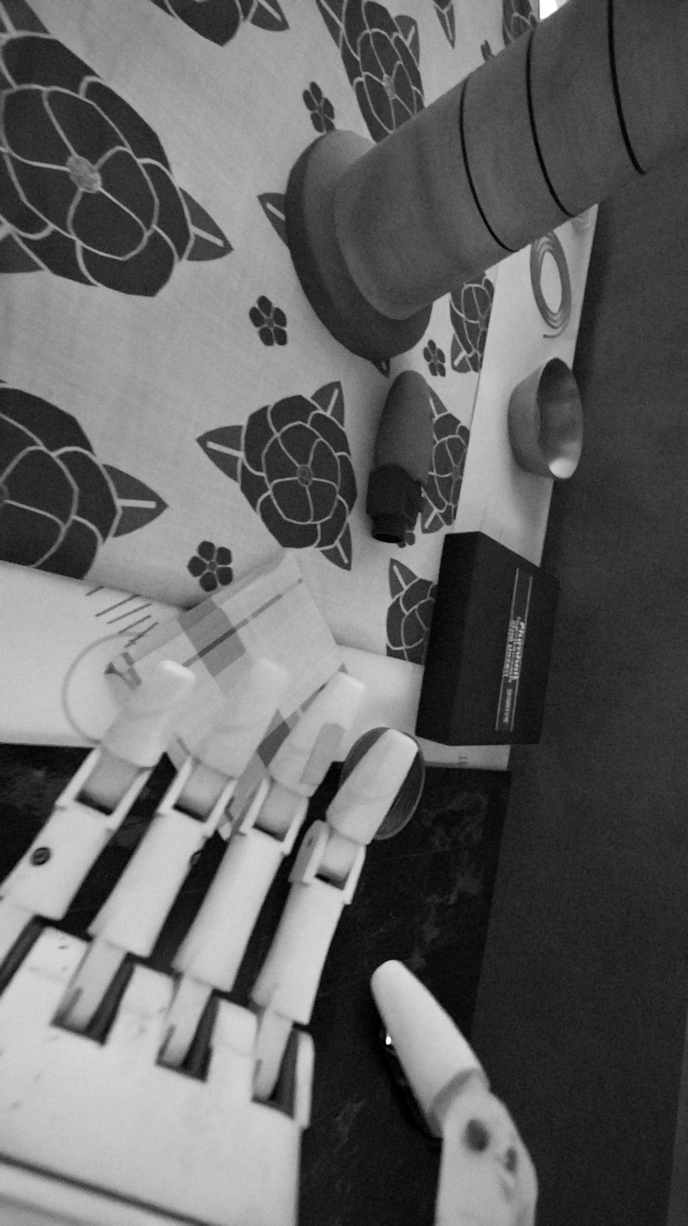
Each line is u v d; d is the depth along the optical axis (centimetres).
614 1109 33.0
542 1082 36.2
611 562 42.6
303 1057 10.3
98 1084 7.9
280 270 22.7
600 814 38.1
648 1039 32.7
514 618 35.4
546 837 40.4
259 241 21.9
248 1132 8.5
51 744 17.0
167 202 18.9
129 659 18.3
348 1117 28.6
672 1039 31.9
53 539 16.6
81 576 17.3
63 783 17.0
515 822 42.5
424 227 20.6
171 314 19.2
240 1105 8.8
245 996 23.0
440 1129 8.6
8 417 15.6
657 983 33.2
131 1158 7.3
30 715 16.5
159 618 19.5
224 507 21.2
